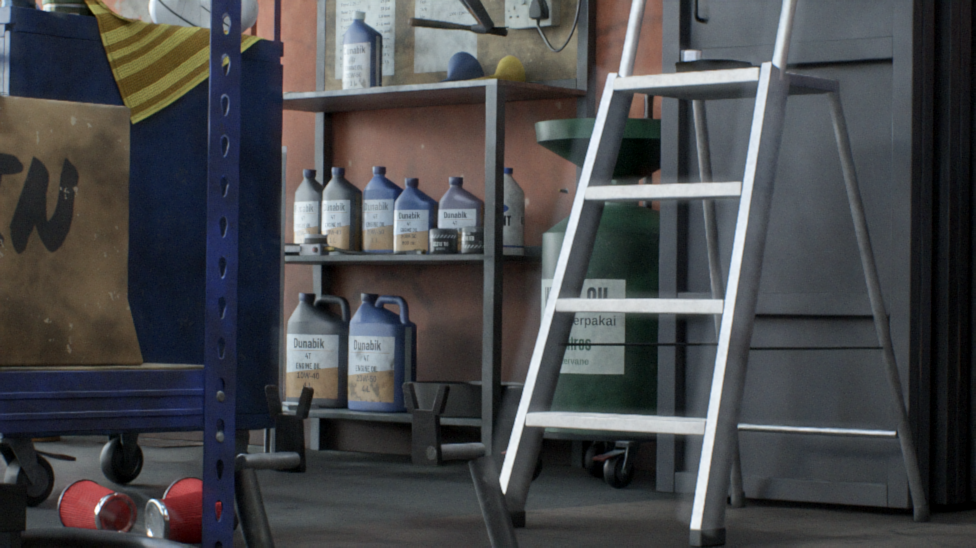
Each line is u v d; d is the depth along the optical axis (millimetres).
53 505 4409
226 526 2247
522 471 4089
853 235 4537
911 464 4295
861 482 4501
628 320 5078
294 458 2343
